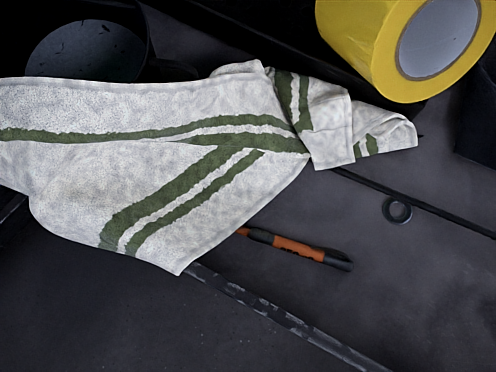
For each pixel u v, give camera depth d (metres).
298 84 0.514
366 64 0.432
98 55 0.497
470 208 0.527
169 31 0.569
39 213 0.439
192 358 1.243
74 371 1.231
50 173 0.418
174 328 1.259
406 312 0.500
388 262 0.512
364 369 0.411
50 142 0.396
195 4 0.510
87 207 0.434
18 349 1.241
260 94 0.488
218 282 0.425
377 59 0.423
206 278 0.425
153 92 0.415
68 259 1.294
